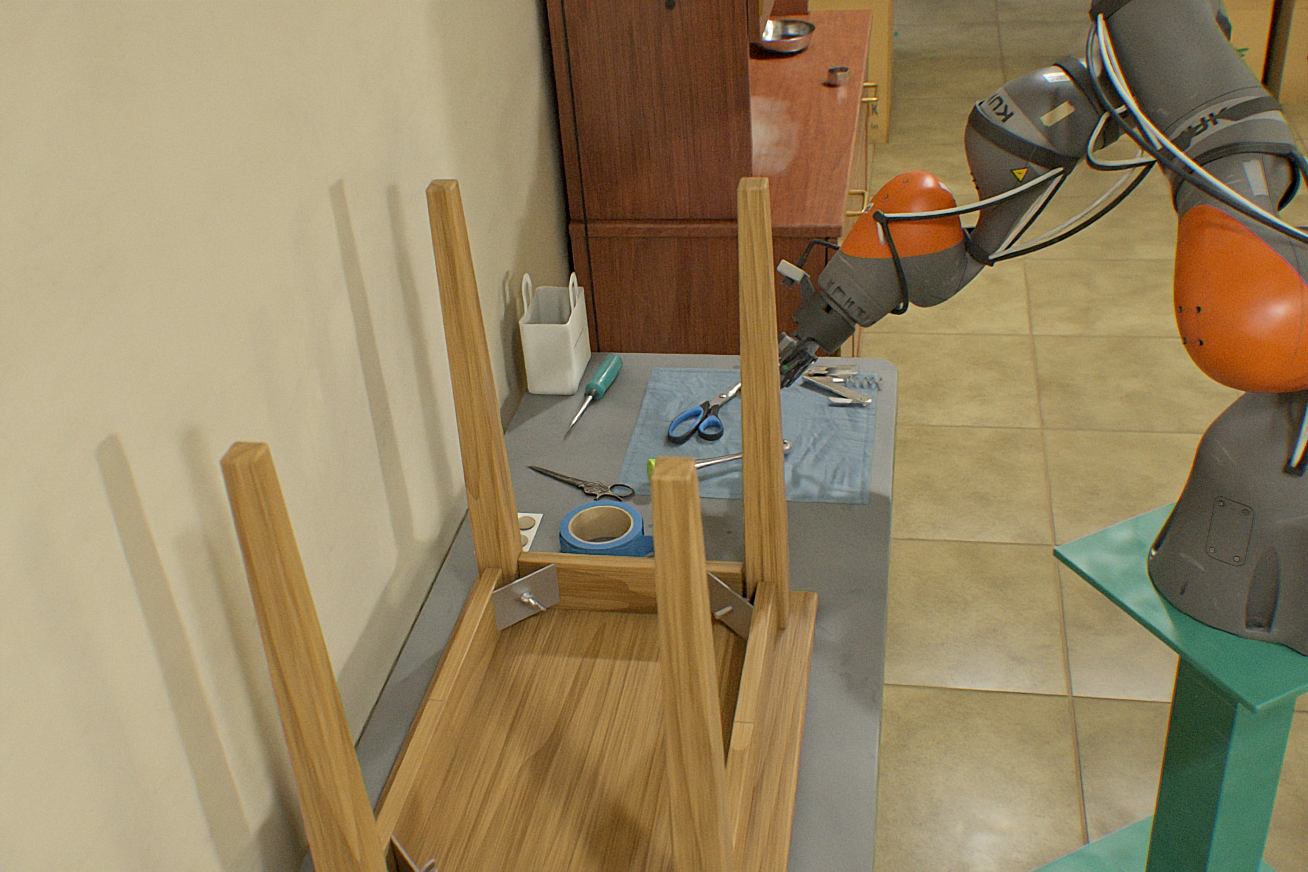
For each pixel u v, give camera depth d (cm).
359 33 159.9
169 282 121.0
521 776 148.3
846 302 184.9
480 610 160.9
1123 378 349.5
